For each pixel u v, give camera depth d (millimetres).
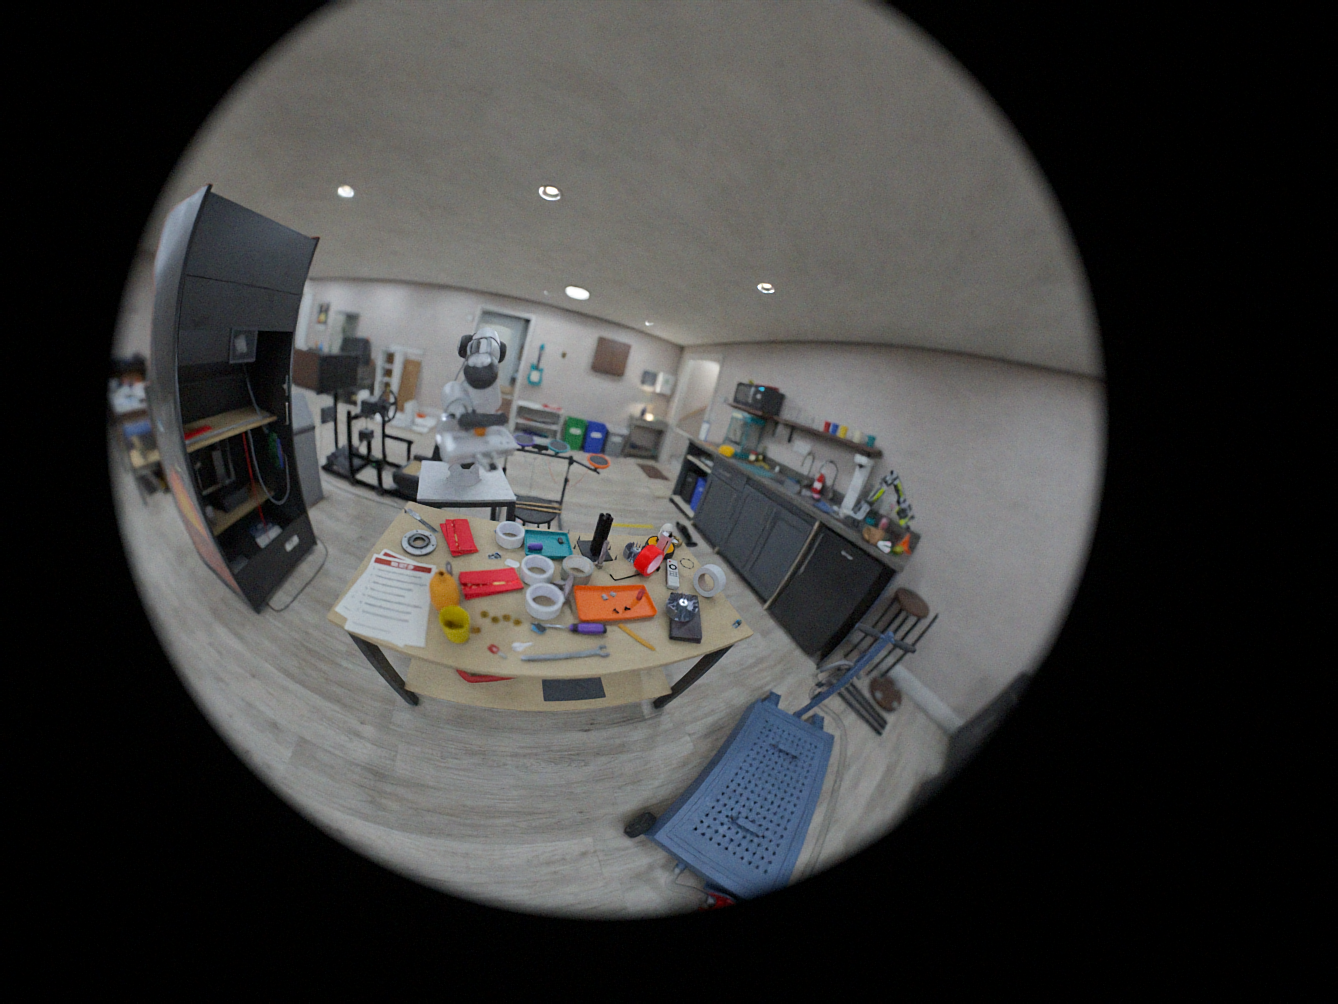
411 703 353
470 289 3606
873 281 748
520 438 2033
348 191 647
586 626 507
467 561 630
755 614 1338
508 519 1126
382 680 380
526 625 485
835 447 1658
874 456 1265
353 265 2144
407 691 355
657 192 910
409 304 3357
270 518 554
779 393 2290
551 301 3748
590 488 3044
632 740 479
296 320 525
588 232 1468
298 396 904
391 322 3328
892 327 966
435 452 1659
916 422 925
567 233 1525
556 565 748
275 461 571
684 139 530
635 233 1364
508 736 404
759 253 1124
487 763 249
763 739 324
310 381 2632
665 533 854
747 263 1286
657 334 4404
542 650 424
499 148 661
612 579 743
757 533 1724
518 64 219
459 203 1127
